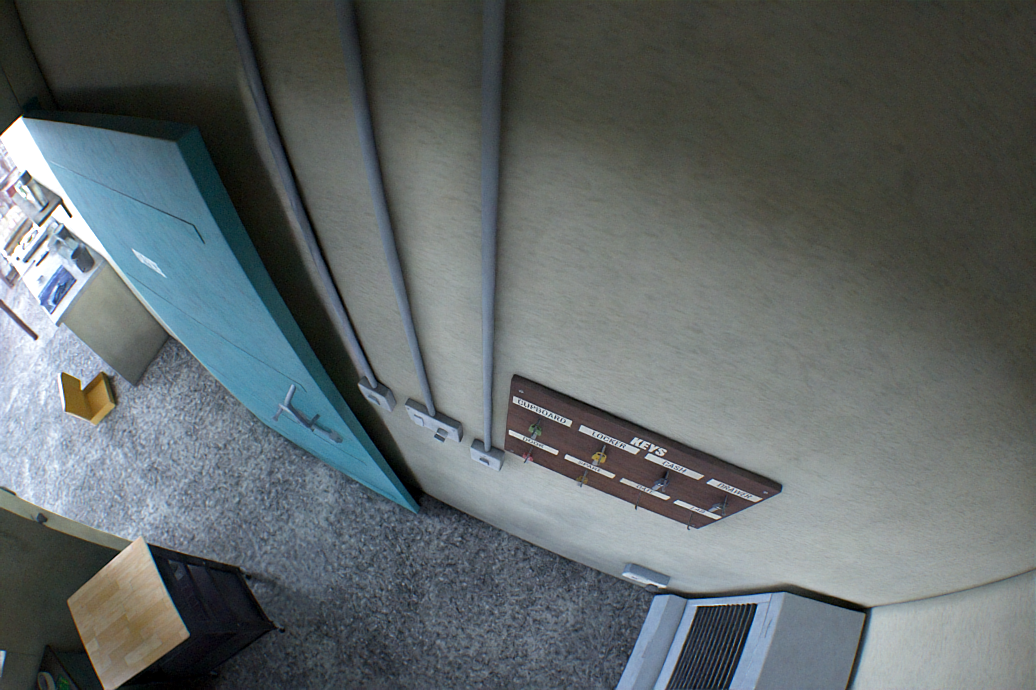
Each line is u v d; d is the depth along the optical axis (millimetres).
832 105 213
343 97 391
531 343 617
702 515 824
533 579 1992
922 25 132
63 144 533
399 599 1906
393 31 309
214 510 2030
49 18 373
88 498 1922
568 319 538
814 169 256
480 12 272
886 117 194
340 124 425
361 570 1964
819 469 543
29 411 2139
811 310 355
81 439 2112
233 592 1593
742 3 193
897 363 338
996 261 201
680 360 504
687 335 465
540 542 1959
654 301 448
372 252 605
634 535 1208
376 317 768
